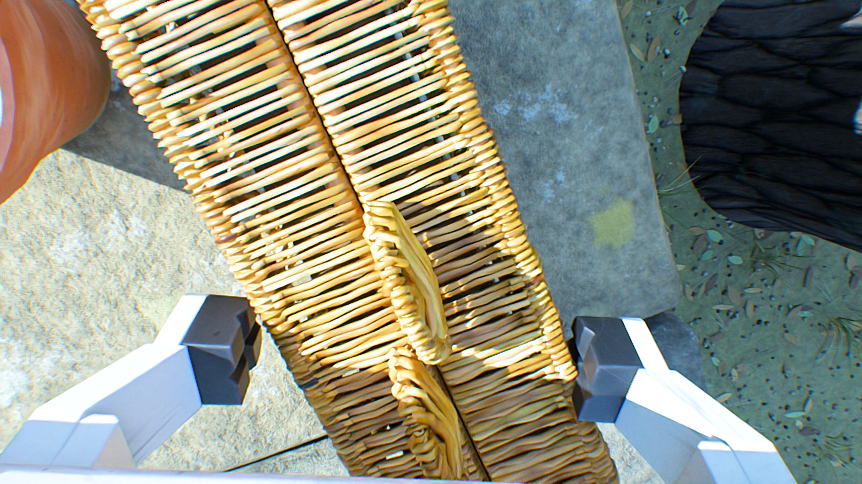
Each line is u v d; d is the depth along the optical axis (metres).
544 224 0.293
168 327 0.101
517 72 0.267
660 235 0.300
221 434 0.324
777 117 0.794
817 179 0.748
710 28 0.942
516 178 0.284
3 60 0.158
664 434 0.100
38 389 0.307
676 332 0.330
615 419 0.112
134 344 0.301
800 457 1.276
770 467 0.085
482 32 0.260
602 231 0.296
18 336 0.296
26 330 0.295
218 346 0.099
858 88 0.650
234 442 0.326
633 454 0.347
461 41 0.260
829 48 0.703
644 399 0.103
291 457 0.364
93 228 0.279
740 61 0.866
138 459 0.097
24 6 0.171
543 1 0.257
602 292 0.308
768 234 1.087
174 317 0.104
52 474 0.067
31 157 0.182
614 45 0.265
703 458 0.085
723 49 0.907
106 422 0.082
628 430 0.109
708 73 0.930
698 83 0.949
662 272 0.307
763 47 0.827
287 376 0.313
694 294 1.117
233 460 0.330
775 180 0.839
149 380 0.093
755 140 0.854
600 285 0.307
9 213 0.274
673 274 0.311
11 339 0.296
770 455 0.087
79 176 0.270
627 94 0.273
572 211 0.292
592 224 0.295
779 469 0.084
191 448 0.326
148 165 0.270
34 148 0.181
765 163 0.849
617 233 0.297
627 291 0.309
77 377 0.306
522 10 0.258
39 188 0.271
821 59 0.713
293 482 0.069
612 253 0.301
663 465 0.103
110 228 0.280
